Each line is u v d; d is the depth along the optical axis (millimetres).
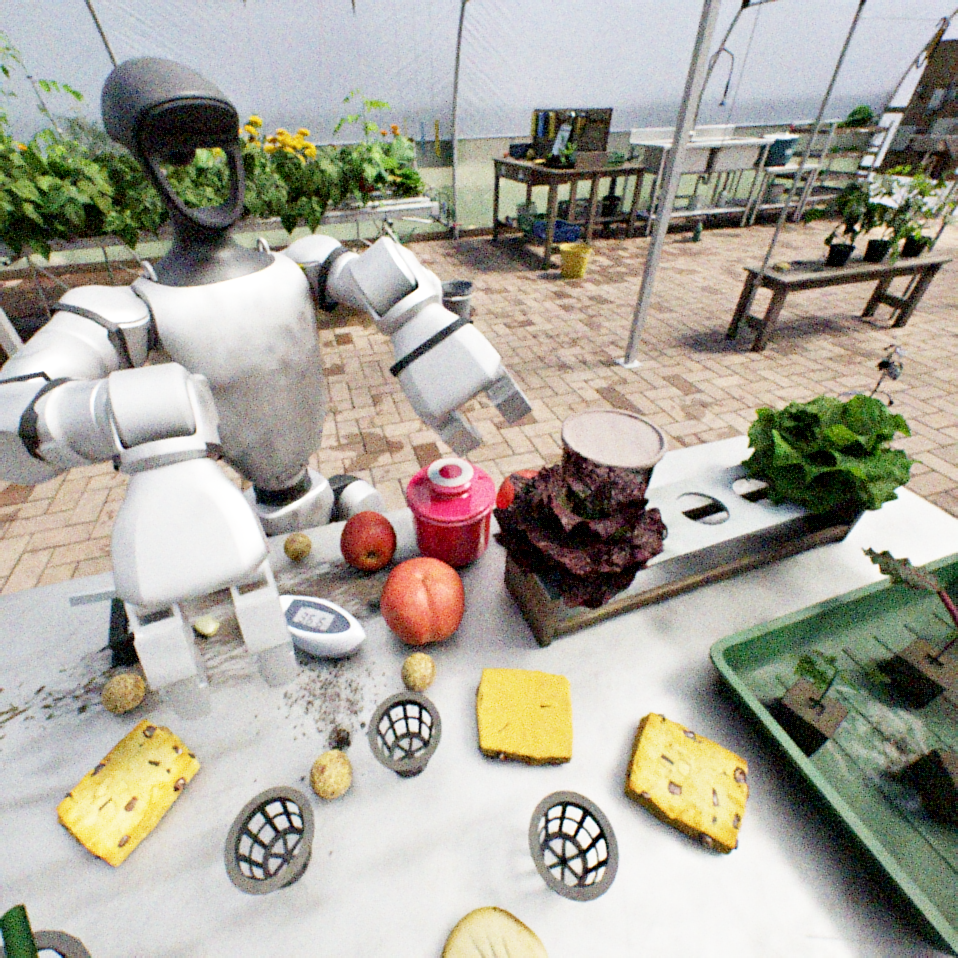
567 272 4222
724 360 2857
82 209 2455
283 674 330
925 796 352
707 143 4964
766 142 5140
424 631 427
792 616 433
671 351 2977
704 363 2832
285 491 752
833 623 455
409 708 419
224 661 460
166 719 417
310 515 788
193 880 329
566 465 463
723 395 2522
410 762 340
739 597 504
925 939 292
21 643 481
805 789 354
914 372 2677
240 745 398
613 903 314
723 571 498
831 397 514
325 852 339
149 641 281
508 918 300
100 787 358
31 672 455
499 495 557
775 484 497
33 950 159
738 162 5245
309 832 309
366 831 349
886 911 308
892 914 307
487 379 386
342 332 3367
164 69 433
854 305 3546
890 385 2564
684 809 338
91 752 397
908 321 3272
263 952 300
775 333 3164
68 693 438
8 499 1975
